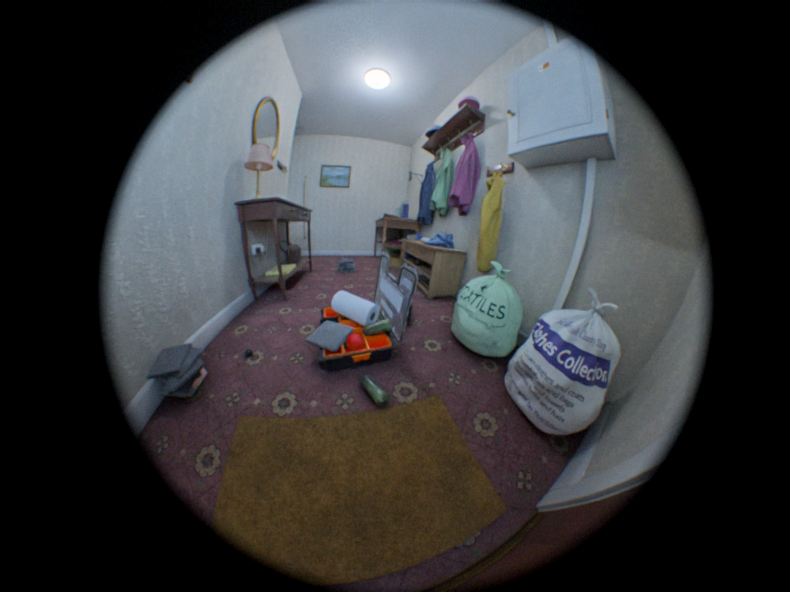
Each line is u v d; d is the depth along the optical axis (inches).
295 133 62.18
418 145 82.10
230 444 7.04
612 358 8.88
